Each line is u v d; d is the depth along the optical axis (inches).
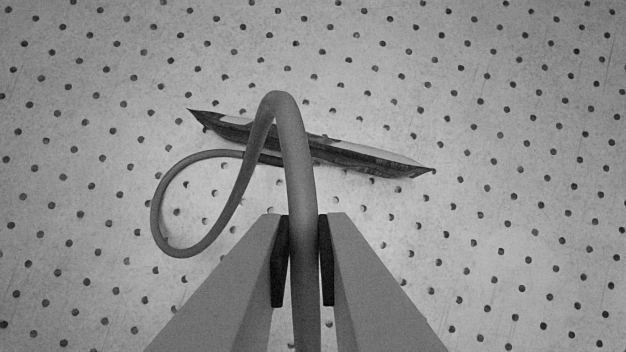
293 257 3.76
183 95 14.71
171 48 14.92
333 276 2.90
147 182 14.25
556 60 15.56
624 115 15.39
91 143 14.34
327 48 15.20
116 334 13.56
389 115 14.97
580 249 14.65
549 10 15.81
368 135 14.84
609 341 14.27
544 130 15.17
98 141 14.36
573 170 15.02
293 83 14.96
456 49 15.43
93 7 14.99
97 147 14.33
